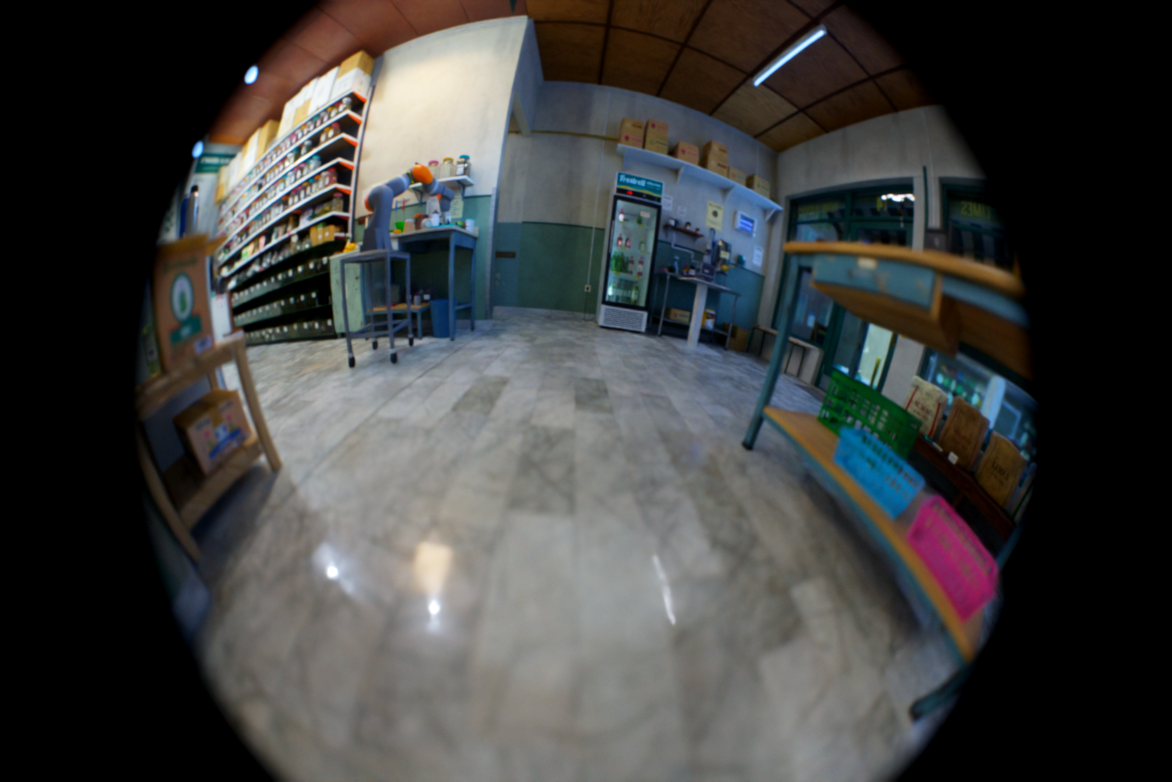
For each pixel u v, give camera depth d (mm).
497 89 1318
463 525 521
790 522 600
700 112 2151
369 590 319
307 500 414
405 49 780
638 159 2592
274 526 300
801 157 1876
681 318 3206
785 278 3036
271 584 198
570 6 754
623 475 758
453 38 875
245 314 1467
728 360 2613
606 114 2279
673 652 330
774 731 163
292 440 567
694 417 1175
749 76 1144
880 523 319
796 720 163
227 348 216
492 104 1395
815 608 349
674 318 3202
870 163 886
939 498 218
